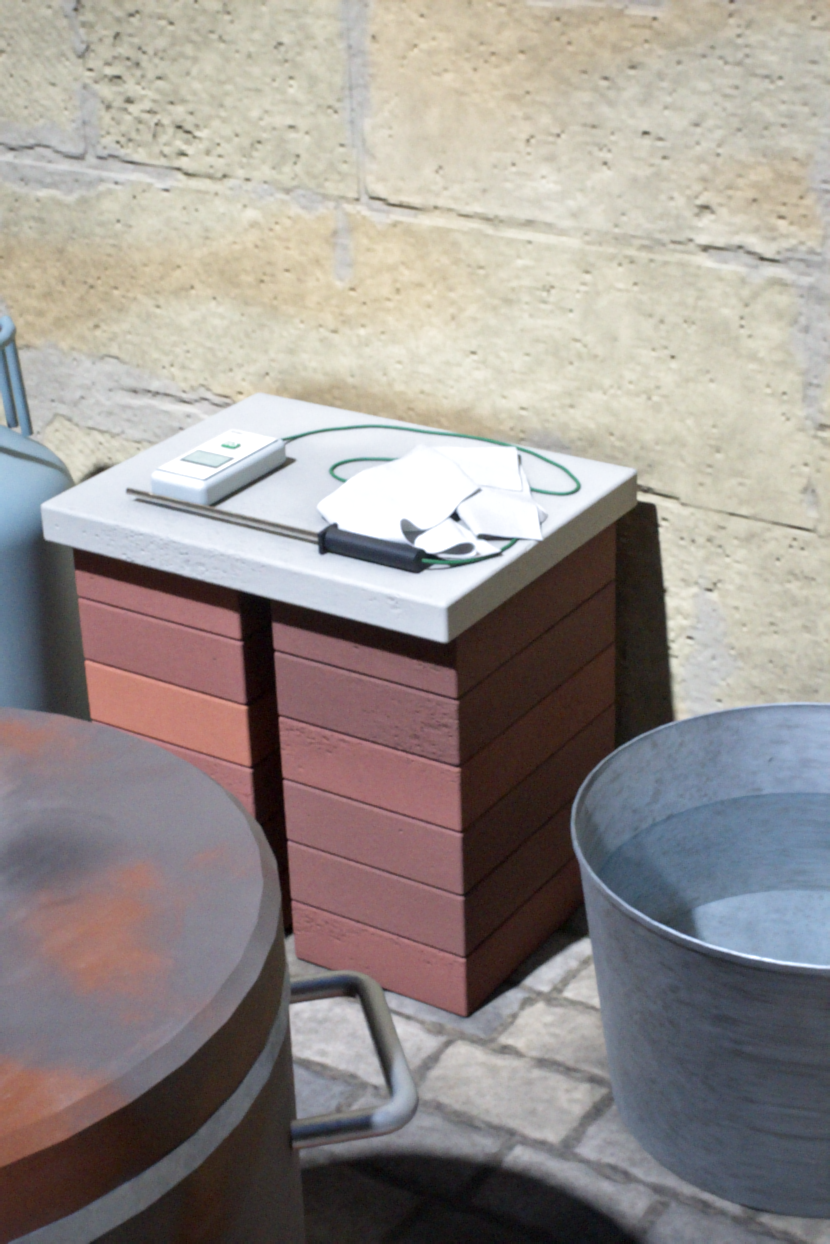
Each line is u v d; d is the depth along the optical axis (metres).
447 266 2.447
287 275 2.574
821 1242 2.021
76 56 2.621
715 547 2.399
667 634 2.479
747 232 2.233
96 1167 1.169
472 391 2.495
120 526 2.287
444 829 2.248
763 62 2.155
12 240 2.789
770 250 2.228
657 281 2.310
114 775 1.460
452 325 2.474
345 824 2.319
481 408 2.498
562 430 2.449
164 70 2.557
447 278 2.453
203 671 2.346
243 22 2.471
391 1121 1.381
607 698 2.454
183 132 2.579
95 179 2.679
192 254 2.641
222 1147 1.256
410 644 2.174
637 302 2.332
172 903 1.322
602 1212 2.064
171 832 1.394
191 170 2.594
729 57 2.172
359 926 2.368
